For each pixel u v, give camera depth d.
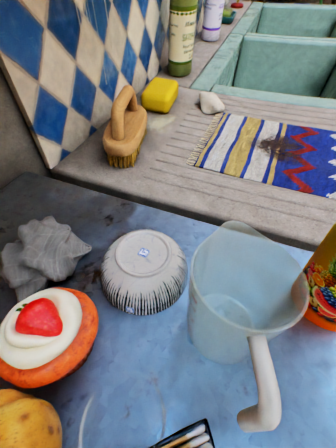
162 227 0.352
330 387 0.237
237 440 0.210
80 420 0.213
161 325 0.262
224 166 0.478
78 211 0.365
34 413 0.169
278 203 0.425
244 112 0.638
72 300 0.208
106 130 0.463
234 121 0.595
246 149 0.519
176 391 0.227
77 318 0.199
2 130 0.374
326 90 1.015
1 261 0.278
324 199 0.435
